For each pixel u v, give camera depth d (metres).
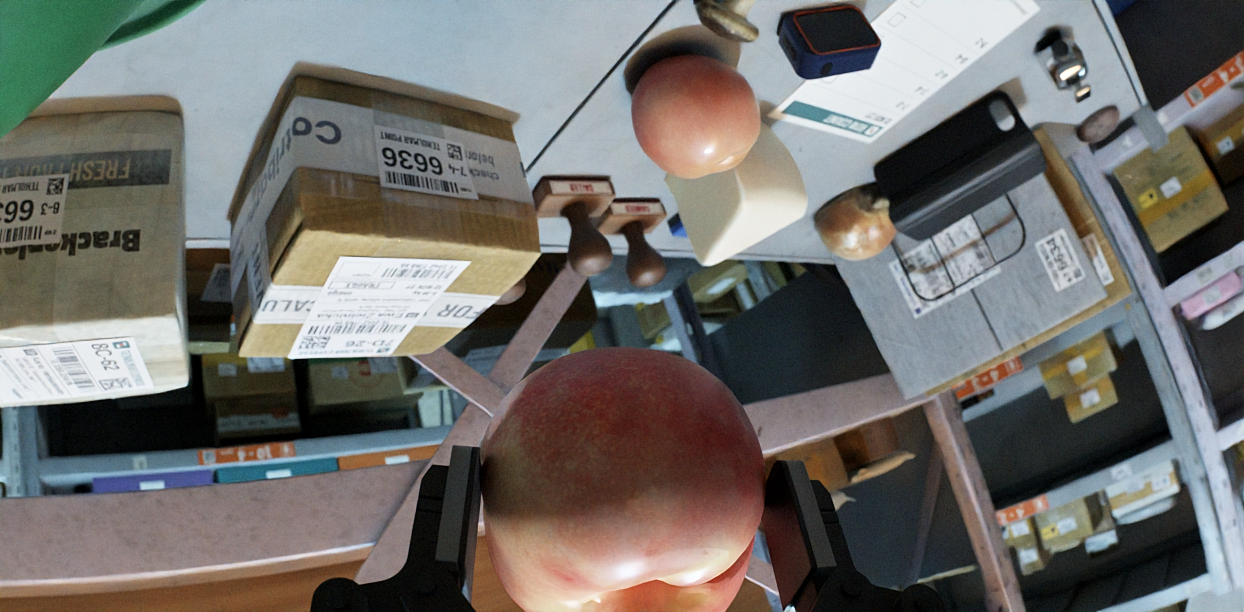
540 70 0.368
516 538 0.151
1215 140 1.521
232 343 1.910
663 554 0.148
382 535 0.408
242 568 0.360
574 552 0.145
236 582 0.424
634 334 3.313
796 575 0.151
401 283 0.342
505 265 0.366
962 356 0.739
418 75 0.335
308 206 0.272
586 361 0.175
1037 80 0.556
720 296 3.182
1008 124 0.637
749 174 0.433
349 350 0.398
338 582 0.119
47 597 0.308
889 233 0.680
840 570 0.142
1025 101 0.594
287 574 0.455
